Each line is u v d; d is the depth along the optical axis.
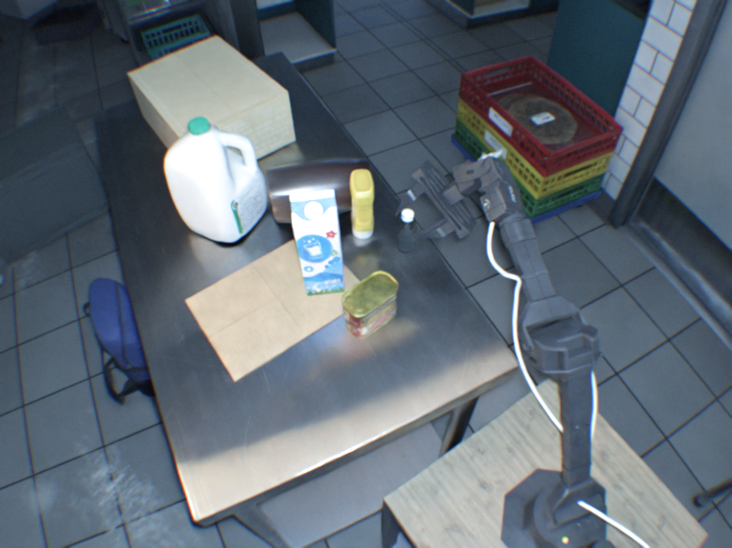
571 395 0.729
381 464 1.469
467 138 2.349
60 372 1.891
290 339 0.939
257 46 2.730
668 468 1.627
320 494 1.420
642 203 2.154
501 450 1.007
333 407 0.864
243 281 1.017
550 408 1.056
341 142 1.268
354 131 2.704
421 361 0.913
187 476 0.794
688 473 1.610
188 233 1.102
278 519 1.378
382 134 2.685
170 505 1.602
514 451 1.004
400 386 0.885
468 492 0.959
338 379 0.895
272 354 0.921
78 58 3.362
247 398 0.875
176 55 1.283
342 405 0.866
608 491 0.945
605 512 0.913
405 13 3.522
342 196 1.042
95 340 1.978
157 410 1.802
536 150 1.924
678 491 1.576
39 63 3.381
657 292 2.066
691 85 1.661
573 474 0.776
